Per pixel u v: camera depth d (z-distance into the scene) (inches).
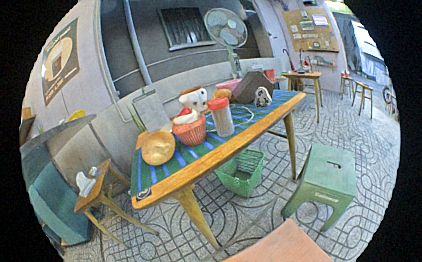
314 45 45.40
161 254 14.75
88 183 13.33
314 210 13.72
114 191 32.60
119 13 26.76
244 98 14.27
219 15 22.15
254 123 9.96
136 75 53.38
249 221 18.27
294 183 21.17
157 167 8.53
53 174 11.60
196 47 66.56
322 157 12.38
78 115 14.39
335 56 36.84
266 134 40.80
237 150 7.94
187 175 6.96
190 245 16.49
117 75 46.73
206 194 27.27
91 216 10.86
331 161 10.92
